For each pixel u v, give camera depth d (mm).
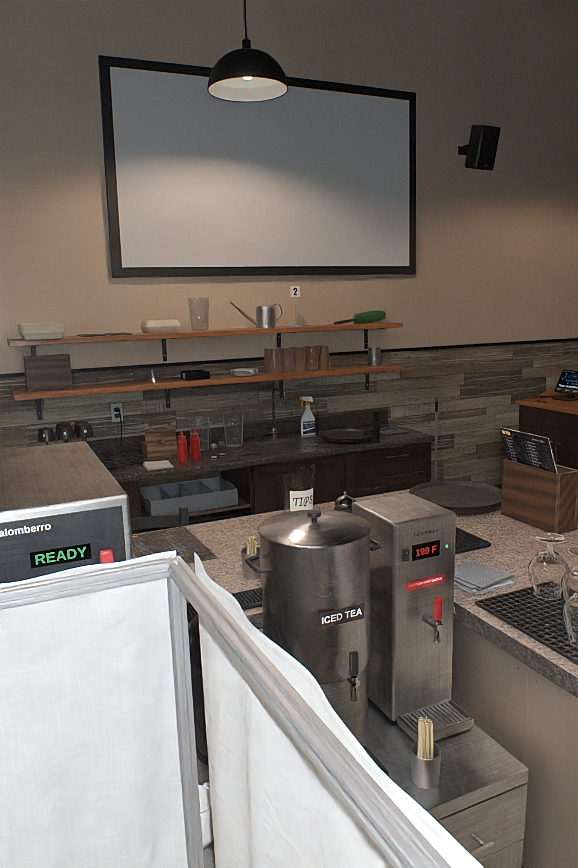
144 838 966
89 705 901
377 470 4398
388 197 4731
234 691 802
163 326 4038
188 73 4030
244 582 1840
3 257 3807
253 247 4376
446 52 4790
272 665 620
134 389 3965
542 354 5604
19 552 941
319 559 1399
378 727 1621
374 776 484
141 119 3960
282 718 562
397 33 4606
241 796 826
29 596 810
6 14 3613
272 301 4535
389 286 4896
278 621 1461
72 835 916
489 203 5152
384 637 1616
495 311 5338
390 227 4775
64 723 886
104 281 4061
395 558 1545
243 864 851
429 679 1648
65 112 3819
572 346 5733
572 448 4850
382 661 1637
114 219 3989
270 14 4219
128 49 3904
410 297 4986
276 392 4638
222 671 822
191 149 4110
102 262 4038
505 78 5036
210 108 4118
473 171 5045
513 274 5357
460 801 1382
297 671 627
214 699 857
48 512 950
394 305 4939
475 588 1718
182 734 924
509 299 5379
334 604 1423
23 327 3625
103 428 4187
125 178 3976
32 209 3830
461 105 4911
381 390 4994
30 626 839
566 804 1431
